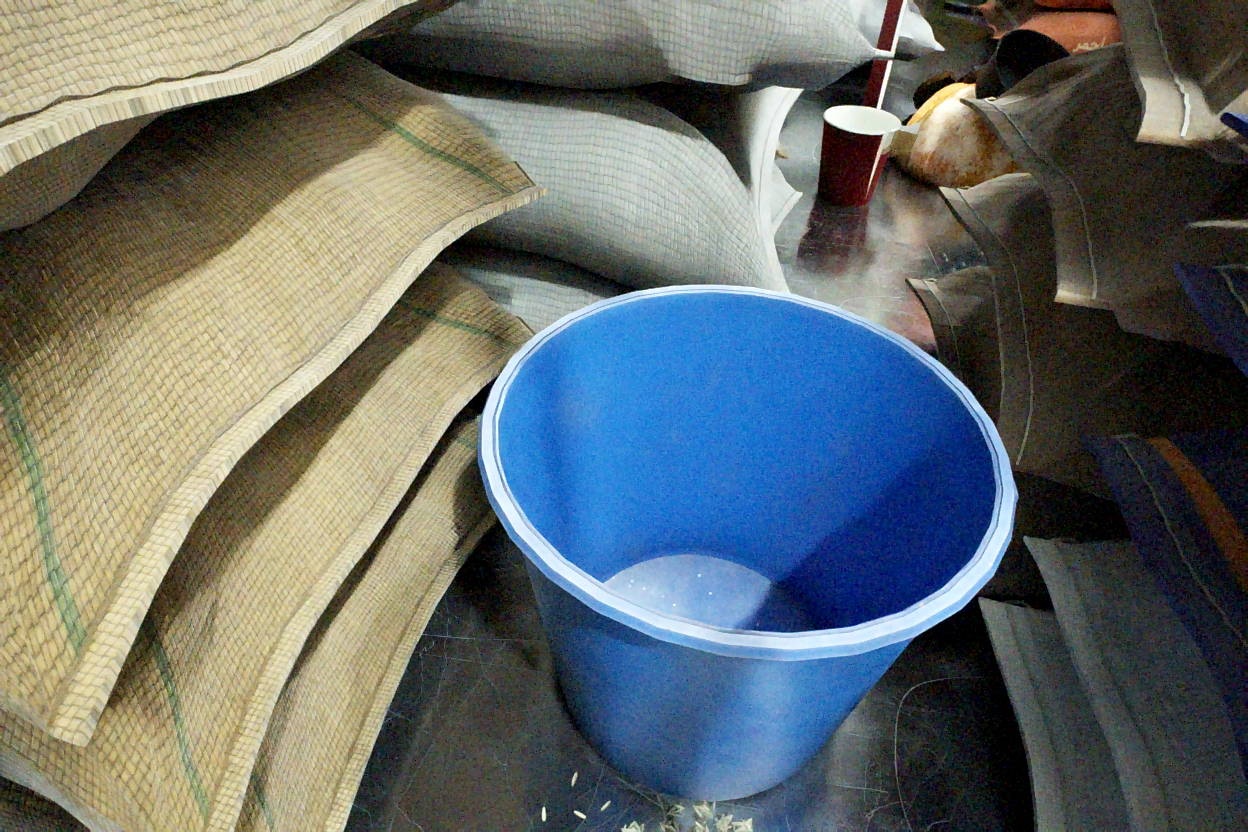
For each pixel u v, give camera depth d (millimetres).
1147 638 352
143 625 249
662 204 442
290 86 307
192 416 228
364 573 400
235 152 275
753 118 579
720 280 454
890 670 445
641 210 447
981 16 1679
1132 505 327
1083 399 403
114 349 214
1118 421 377
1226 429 323
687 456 457
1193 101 299
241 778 251
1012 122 546
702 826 370
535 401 362
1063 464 381
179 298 238
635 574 489
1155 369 378
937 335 634
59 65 170
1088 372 418
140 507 203
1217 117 281
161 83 194
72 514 187
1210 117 285
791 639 240
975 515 308
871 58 348
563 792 385
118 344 216
